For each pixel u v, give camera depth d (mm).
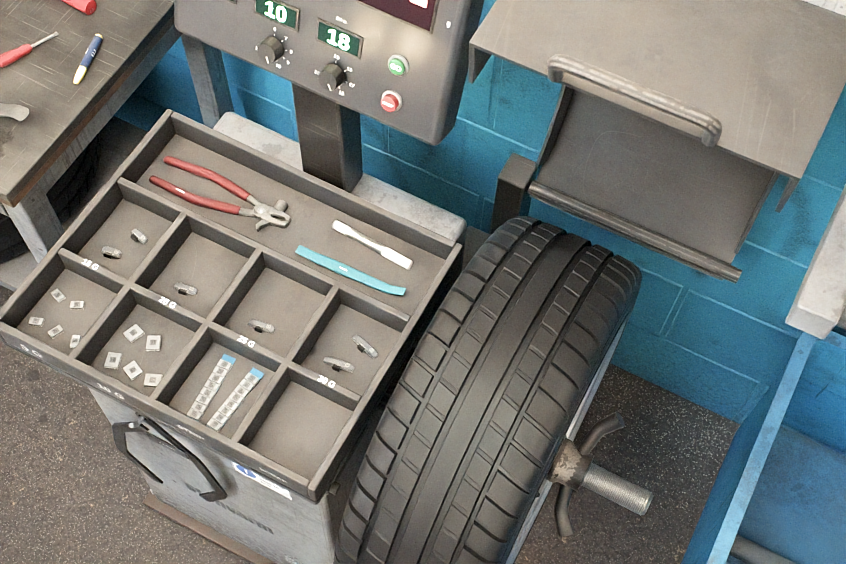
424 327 1661
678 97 1071
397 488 1426
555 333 1440
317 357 1615
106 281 1628
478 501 1404
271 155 1810
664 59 1092
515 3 1122
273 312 1648
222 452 1537
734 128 1055
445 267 1636
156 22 1857
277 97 2327
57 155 1762
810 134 1054
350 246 1706
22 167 1711
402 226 1676
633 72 1084
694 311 2218
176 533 2358
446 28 1346
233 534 2272
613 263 1585
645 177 1777
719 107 1067
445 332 1437
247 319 1641
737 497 1848
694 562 2053
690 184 1754
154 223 1715
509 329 1436
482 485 1393
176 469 2025
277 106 2358
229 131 1830
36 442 2446
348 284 1674
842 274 1083
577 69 1024
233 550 2323
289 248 1701
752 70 1095
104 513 2375
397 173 2340
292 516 1882
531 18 1114
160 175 1758
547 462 1414
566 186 1830
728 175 1721
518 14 1116
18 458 2428
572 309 1466
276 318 1643
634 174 1782
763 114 1064
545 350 1424
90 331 1569
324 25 1423
